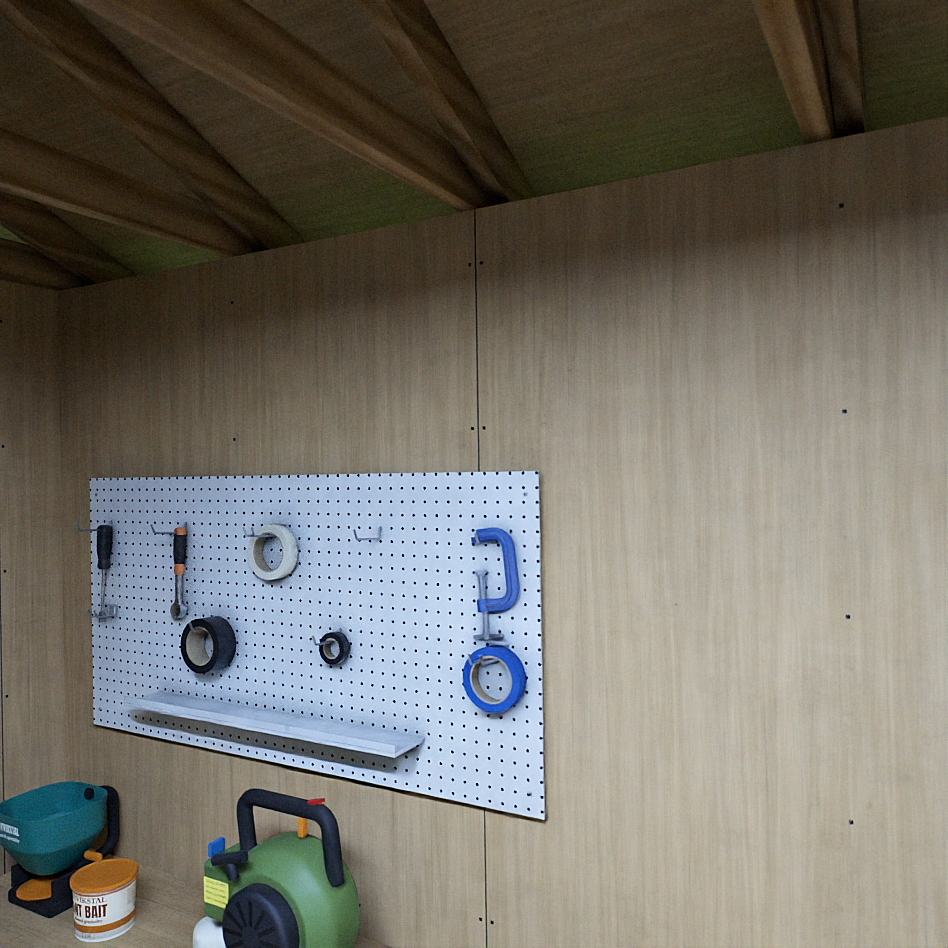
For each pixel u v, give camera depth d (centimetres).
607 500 135.5
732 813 126.0
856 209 116.8
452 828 150.7
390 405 156.7
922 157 112.7
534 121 143.2
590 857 137.5
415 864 154.8
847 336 117.5
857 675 117.2
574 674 138.6
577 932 138.7
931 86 122.6
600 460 136.0
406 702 152.4
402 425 155.4
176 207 161.2
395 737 150.3
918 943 113.7
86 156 175.5
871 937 116.6
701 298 127.7
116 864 169.3
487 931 147.3
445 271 150.5
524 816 143.4
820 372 119.3
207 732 178.0
